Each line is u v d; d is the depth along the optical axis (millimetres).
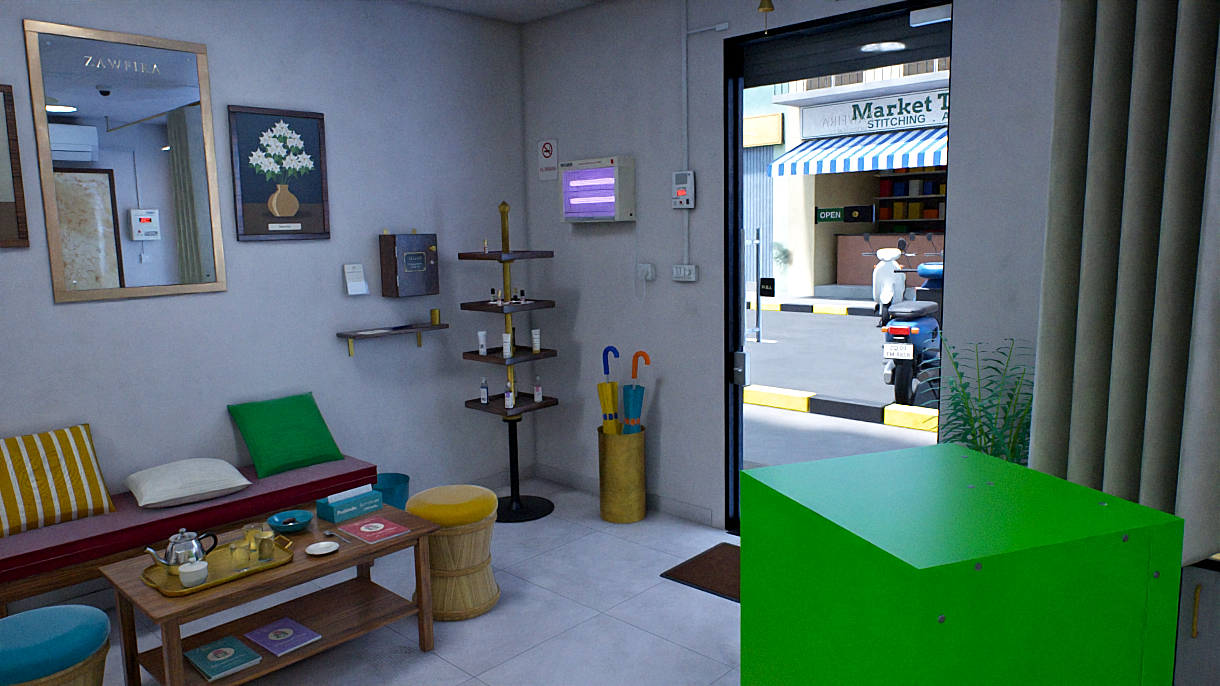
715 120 3696
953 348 2945
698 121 3760
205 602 2252
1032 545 1340
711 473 3942
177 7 3255
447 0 4001
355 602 2879
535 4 4108
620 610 3121
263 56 3513
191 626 3070
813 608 1546
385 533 2707
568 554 3670
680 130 3836
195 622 3102
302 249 3705
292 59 3605
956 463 1802
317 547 2607
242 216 3479
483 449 4549
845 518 1482
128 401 3238
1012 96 2841
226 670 2416
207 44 3347
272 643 2586
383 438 4084
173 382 3353
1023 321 2900
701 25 3690
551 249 4536
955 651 1305
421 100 4091
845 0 3215
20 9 2891
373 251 3964
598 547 3743
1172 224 1979
